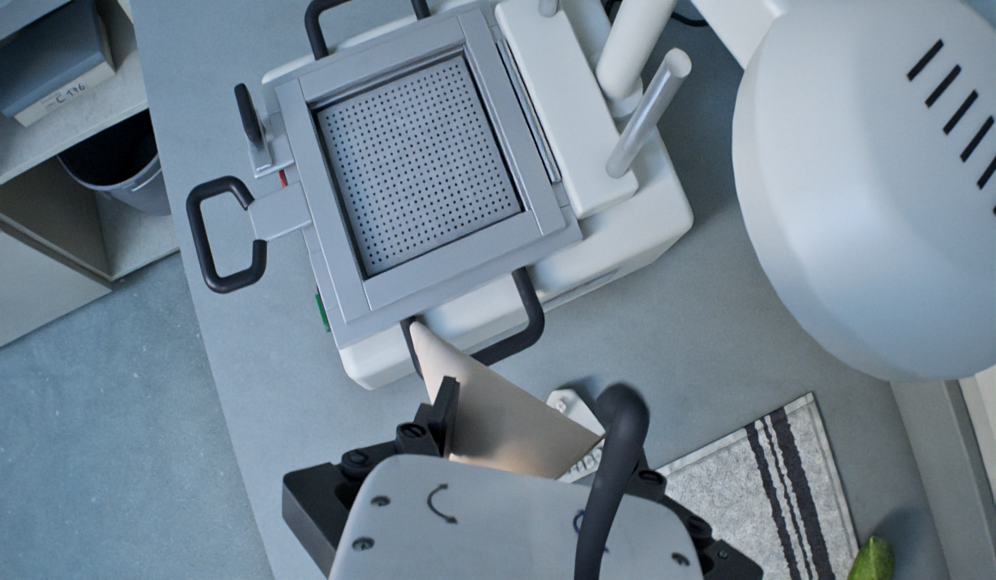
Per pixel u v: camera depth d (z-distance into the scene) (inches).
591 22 19.27
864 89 9.02
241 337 20.91
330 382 20.85
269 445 20.32
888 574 19.15
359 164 17.49
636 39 15.39
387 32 18.73
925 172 8.81
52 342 52.64
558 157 17.32
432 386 11.32
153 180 43.92
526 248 17.17
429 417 9.10
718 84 23.98
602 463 3.92
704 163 23.28
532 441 10.18
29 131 33.78
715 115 23.70
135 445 51.62
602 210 17.88
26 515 49.46
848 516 20.99
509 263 17.06
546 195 17.18
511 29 17.92
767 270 10.60
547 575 5.87
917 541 21.10
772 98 9.87
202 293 21.09
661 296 22.19
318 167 16.89
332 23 23.33
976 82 9.24
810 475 21.19
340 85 17.39
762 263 10.65
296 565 19.65
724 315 22.22
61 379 52.09
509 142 17.40
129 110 34.58
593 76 17.85
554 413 10.84
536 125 17.51
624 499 7.60
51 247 40.90
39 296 44.41
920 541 21.10
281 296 21.27
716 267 22.54
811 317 10.09
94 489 50.56
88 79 33.75
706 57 24.17
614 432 3.69
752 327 22.21
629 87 17.64
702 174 23.19
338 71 17.46
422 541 6.13
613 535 6.72
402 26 18.80
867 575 19.34
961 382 19.29
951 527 20.28
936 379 9.48
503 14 18.01
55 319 53.05
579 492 7.57
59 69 31.92
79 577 48.93
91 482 50.65
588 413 20.73
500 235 16.88
